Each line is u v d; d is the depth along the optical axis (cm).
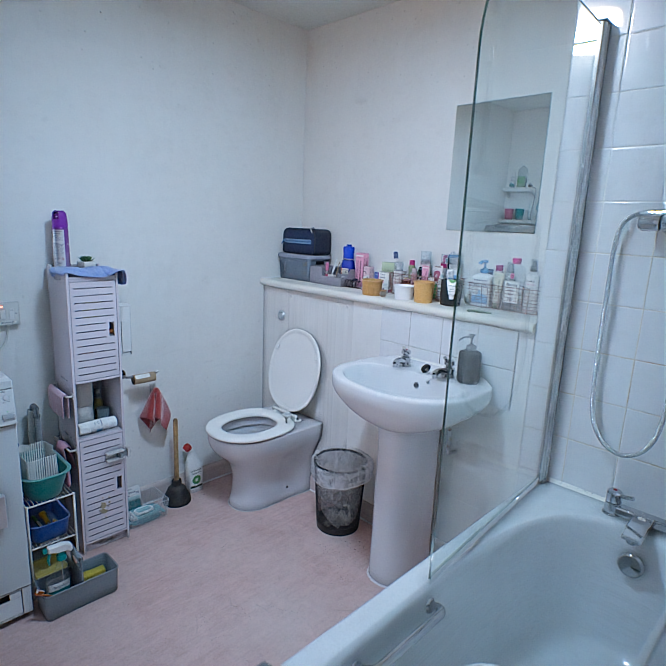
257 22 248.6
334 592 196.4
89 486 208.0
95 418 221.3
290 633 176.0
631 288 154.8
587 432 169.0
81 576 182.3
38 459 181.4
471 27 207.3
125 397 235.5
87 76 200.7
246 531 232.4
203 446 270.9
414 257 240.2
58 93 194.8
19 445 207.3
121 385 209.8
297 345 262.8
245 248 267.2
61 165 199.9
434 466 202.0
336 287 251.1
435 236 230.9
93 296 195.7
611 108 152.7
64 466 189.8
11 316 194.8
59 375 205.9
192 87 231.5
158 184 228.4
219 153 246.8
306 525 238.9
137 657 164.0
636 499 161.0
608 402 163.3
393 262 244.6
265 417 264.8
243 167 257.6
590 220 160.5
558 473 177.5
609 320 160.1
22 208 193.2
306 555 217.4
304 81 274.6
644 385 155.5
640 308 153.8
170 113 226.5
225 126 246.5
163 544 220.8
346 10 242.1
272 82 260.6
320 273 261.5
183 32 224.1
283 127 270.4
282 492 259.8
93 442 205.9
